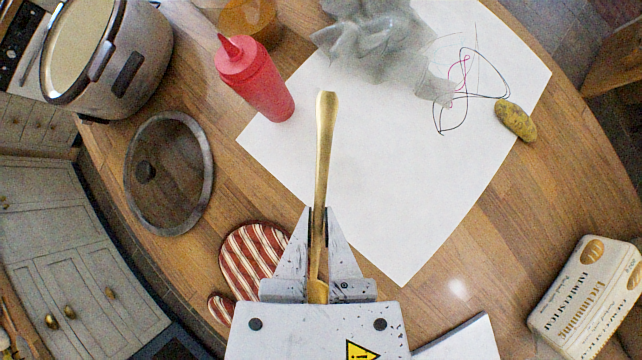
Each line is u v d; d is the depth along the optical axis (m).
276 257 0.334
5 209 0.708
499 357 0.308
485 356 0.311
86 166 1.474
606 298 0.195
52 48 0.248
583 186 0.296
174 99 0.376
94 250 1.126
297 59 0.351
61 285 0.788
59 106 0.245
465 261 0.330
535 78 0.304
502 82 0.314
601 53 0.949
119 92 0.268
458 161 0.328
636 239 0.251
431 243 0.336
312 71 0.348
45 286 0.709
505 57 0.310
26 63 0.713
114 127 0.396
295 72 0.351
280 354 0.077
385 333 0.083
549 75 0.299
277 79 0.240
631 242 0.258
